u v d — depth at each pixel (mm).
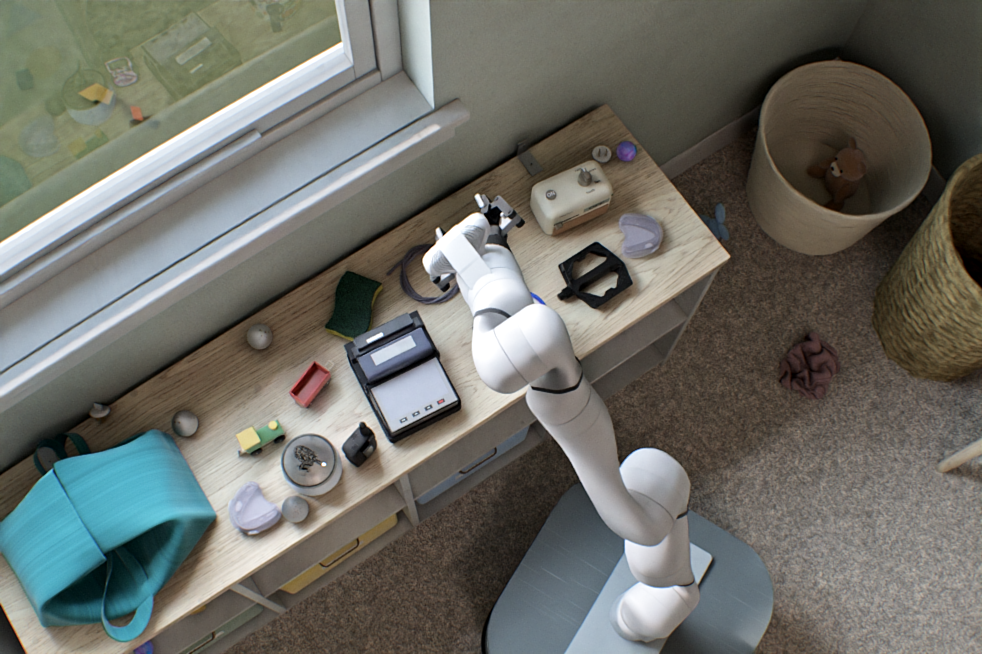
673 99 2199
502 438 2044
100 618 1580
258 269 1716
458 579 2280
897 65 2449
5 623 1862
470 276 1225
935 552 2318
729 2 1945
